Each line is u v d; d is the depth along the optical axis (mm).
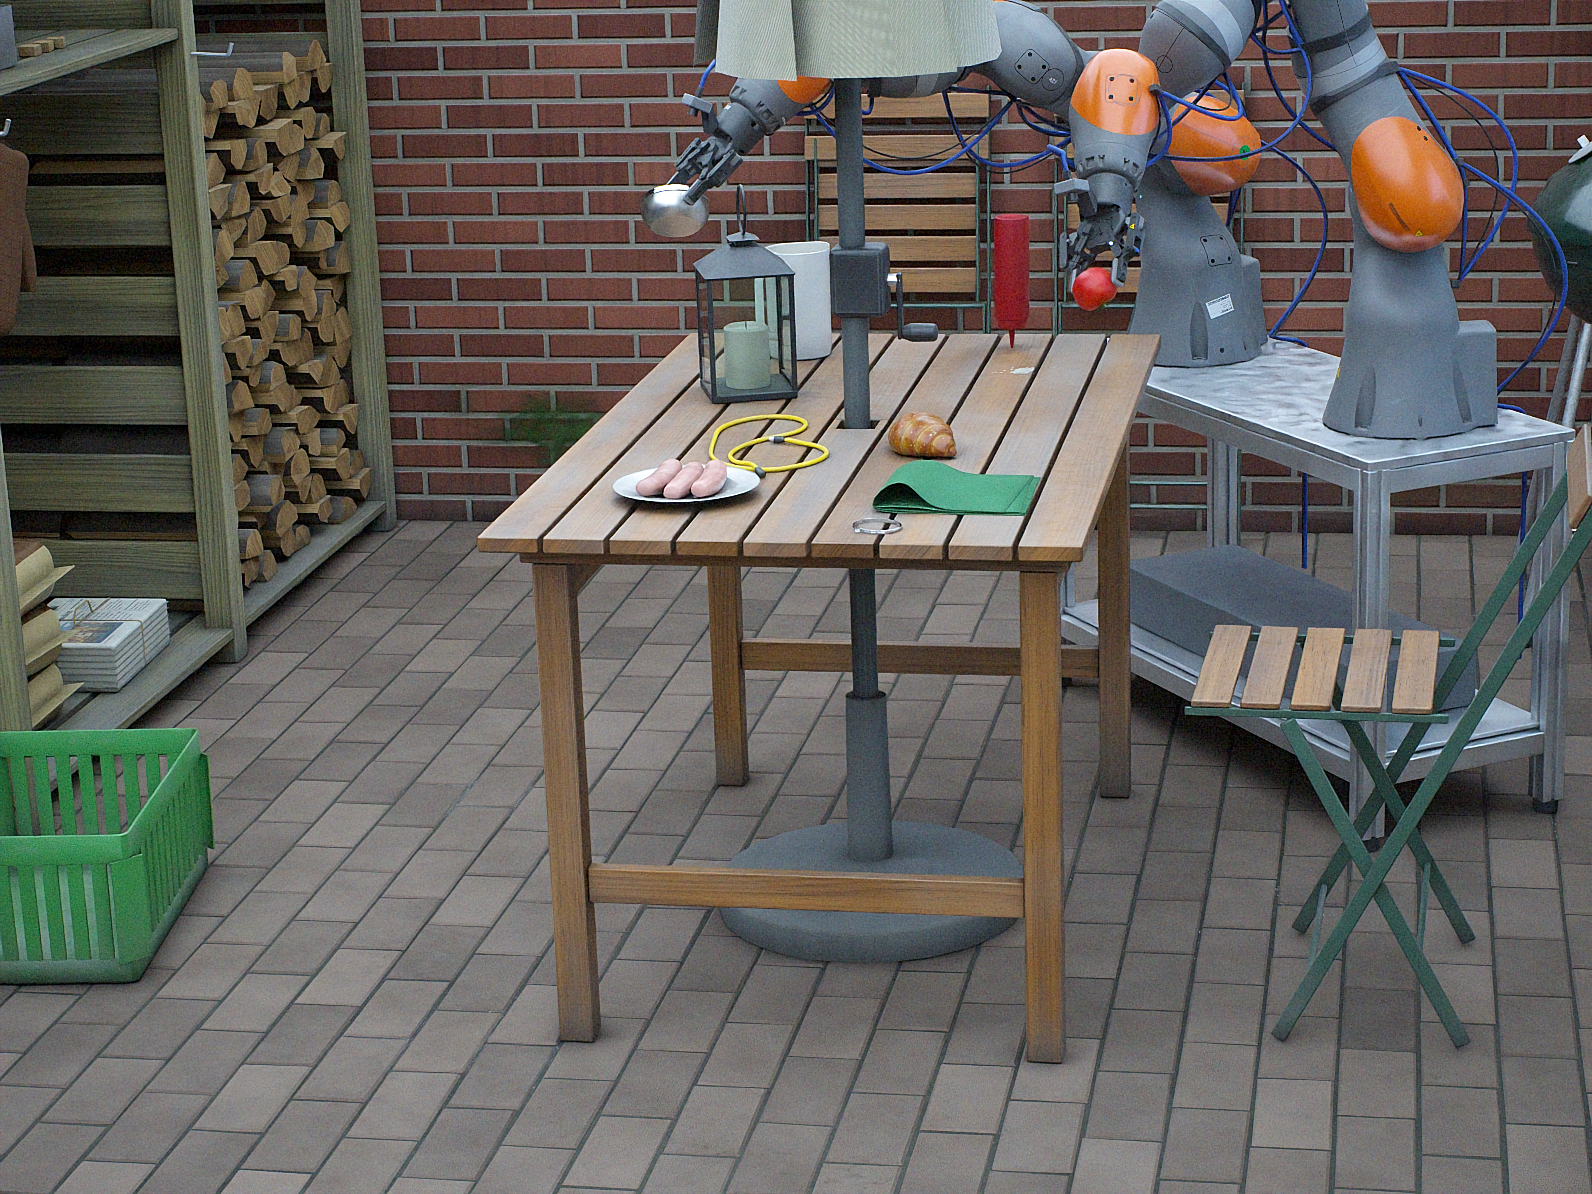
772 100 5016
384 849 5159
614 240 6896
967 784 5367
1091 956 4636
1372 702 4208
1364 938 4665
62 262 6221
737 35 4361
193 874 4996
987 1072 4271
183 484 6094
